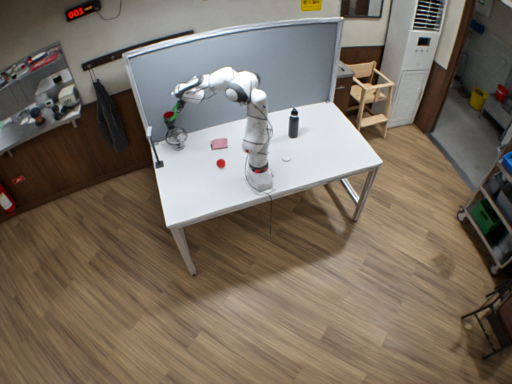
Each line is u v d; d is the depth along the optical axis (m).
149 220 2.786
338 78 2.493
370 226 2.648
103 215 2.845
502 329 1.616
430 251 2.468
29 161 2.501
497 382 1.699
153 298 2.366
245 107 2.284
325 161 2.080
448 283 2.280
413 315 2.164
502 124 3.174
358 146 2.158
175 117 2.147
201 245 2.621
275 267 2.481
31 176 2.640
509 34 2.627
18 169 2.502
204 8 2.045
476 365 1.834
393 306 2.225
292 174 2.023
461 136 3.341
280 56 2.003
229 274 2.464
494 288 2.185
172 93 1.836
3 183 2.525
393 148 3.195
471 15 1.974
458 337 2.002
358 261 2.468
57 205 2.954
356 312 2.228
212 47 1.798
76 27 1.766
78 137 2.564
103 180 3.081
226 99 2.171
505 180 2.130
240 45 1.846
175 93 1.701
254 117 1.566
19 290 2.397
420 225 2.624
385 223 2.657
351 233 2.619
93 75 2.159
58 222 2.826
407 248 2.502
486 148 3.225
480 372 1.791
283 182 1.988
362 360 2.014
